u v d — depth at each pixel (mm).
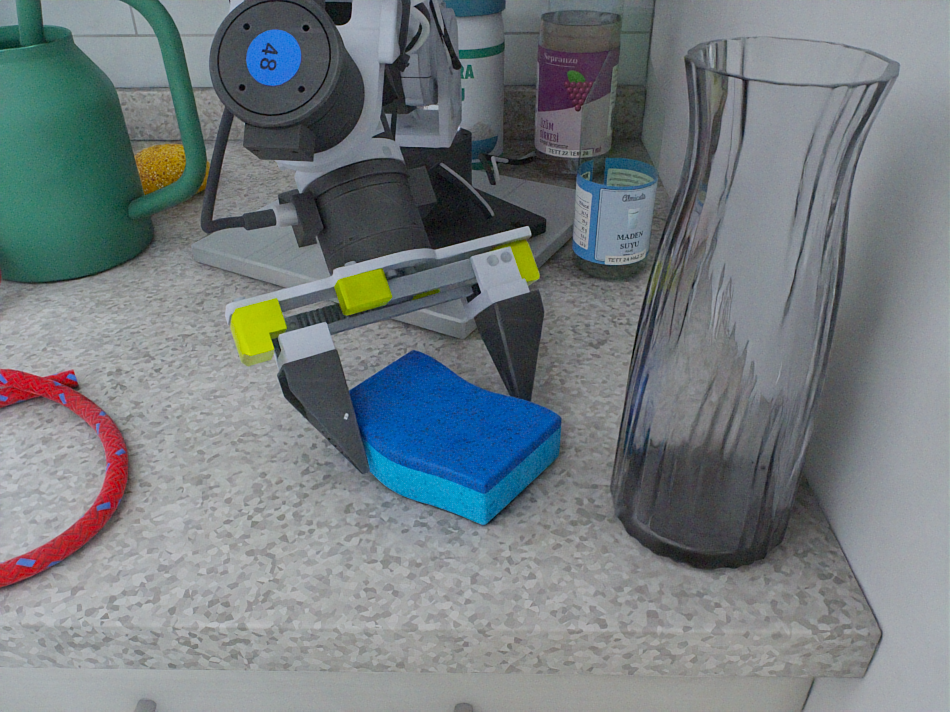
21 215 542
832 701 370
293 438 425
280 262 563
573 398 452
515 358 411
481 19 666
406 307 414
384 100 426
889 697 317
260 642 331
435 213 588
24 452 418
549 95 694
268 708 408
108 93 558
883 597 322
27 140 519
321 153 375
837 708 364
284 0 332
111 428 417
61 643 334
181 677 395
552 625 324
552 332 510
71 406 436
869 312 335
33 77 516
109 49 793
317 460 410
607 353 490
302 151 338
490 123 716
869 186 335
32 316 534
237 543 363
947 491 278
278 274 557
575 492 389
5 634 332
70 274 572
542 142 722
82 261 571
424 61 510
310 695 401
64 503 386
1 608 334
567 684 392
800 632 321
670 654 330
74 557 357
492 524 371
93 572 350
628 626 324
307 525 372
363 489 392
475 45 673
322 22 330
